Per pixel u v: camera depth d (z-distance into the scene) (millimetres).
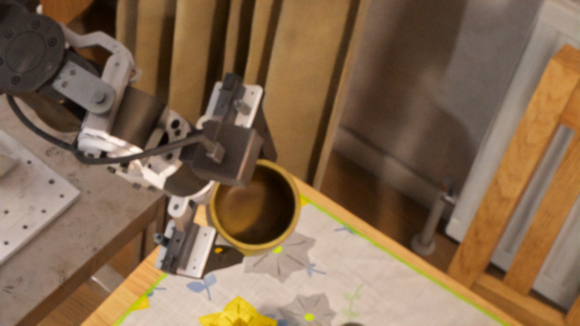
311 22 1914
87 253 1755
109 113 993
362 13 1891
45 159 1838
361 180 2423
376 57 2240
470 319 1400
